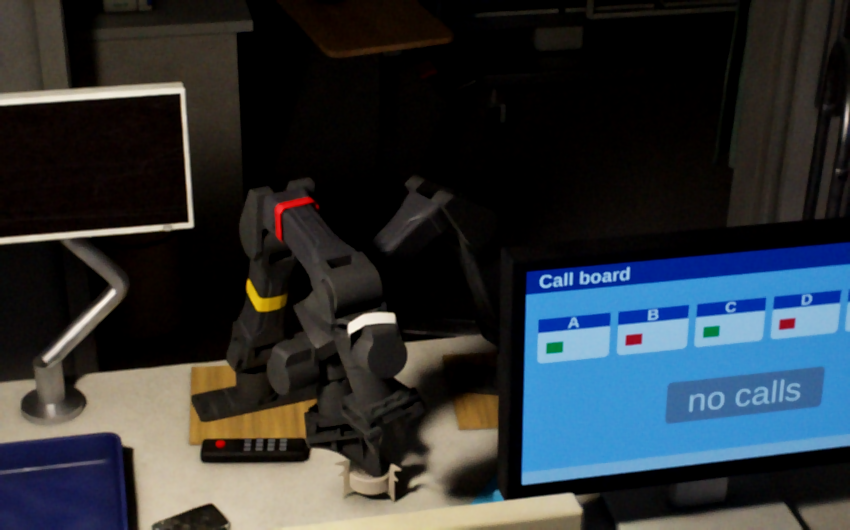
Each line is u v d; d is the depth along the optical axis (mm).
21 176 2214
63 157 2214
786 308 2083
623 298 2021
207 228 4764
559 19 5631
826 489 2327
